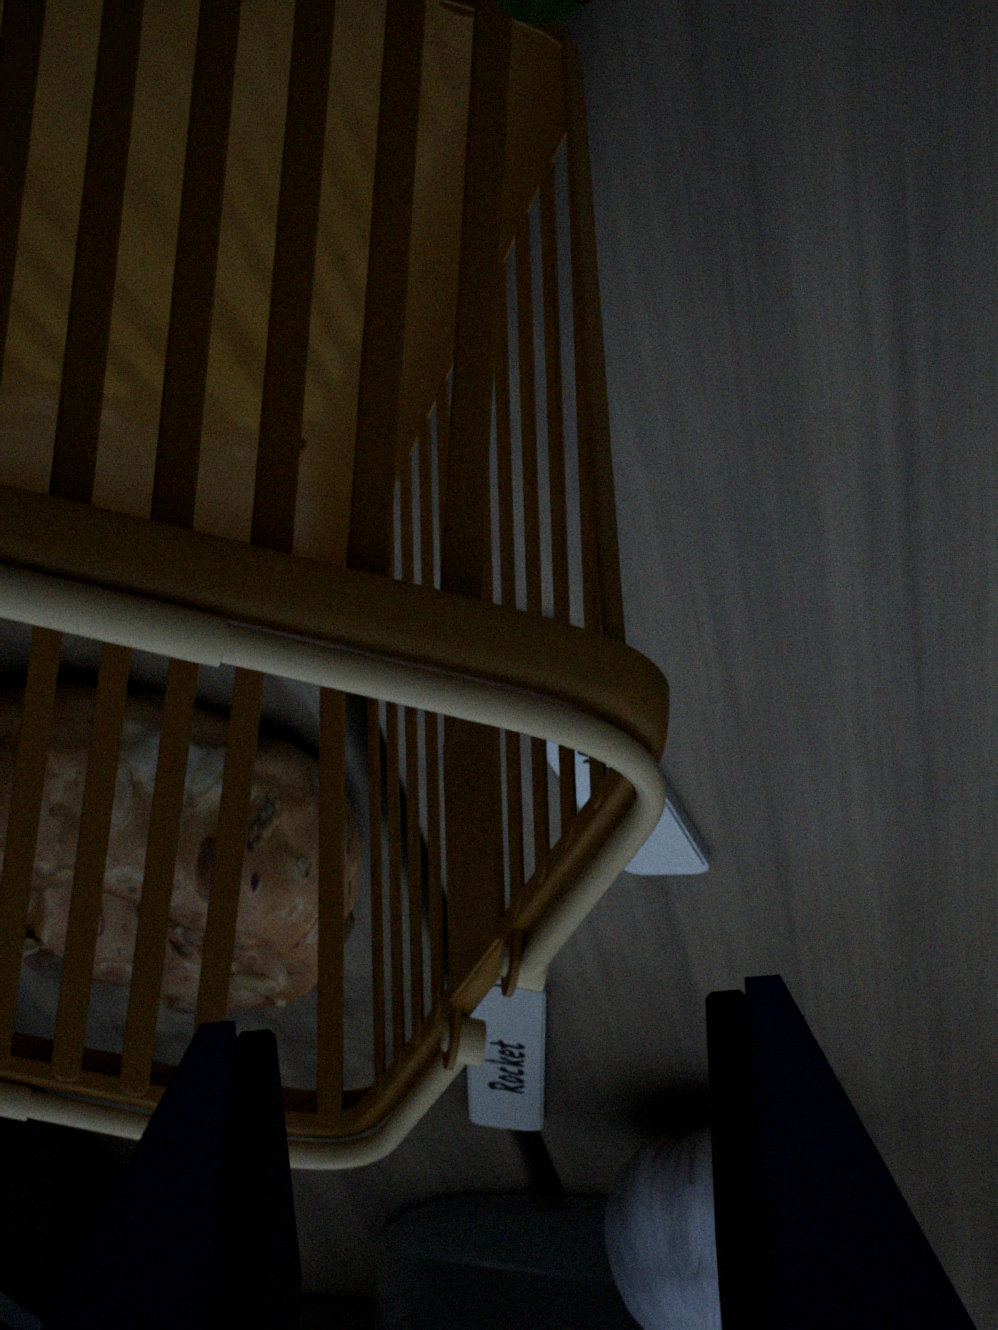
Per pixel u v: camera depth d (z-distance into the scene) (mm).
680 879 648
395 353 358
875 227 436
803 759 590
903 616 536
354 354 471
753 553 522
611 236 445
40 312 472
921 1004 695
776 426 486
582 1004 720
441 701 341
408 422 471
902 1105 755
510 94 406
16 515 334
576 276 388
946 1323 140
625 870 647
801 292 452
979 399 472
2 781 588
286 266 358
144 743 589
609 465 366
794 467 496
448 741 442
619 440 495
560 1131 803
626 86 414
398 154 367
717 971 692
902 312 454
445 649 343
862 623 540
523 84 402
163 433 346
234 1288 149
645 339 468
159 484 344
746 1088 156
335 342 470
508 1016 723
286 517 347
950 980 680
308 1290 970
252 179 435
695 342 467
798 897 649
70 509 336
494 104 373
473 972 425
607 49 408
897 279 446
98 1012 764
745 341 465
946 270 443
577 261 371
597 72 412
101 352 348
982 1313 905
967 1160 786
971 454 486
